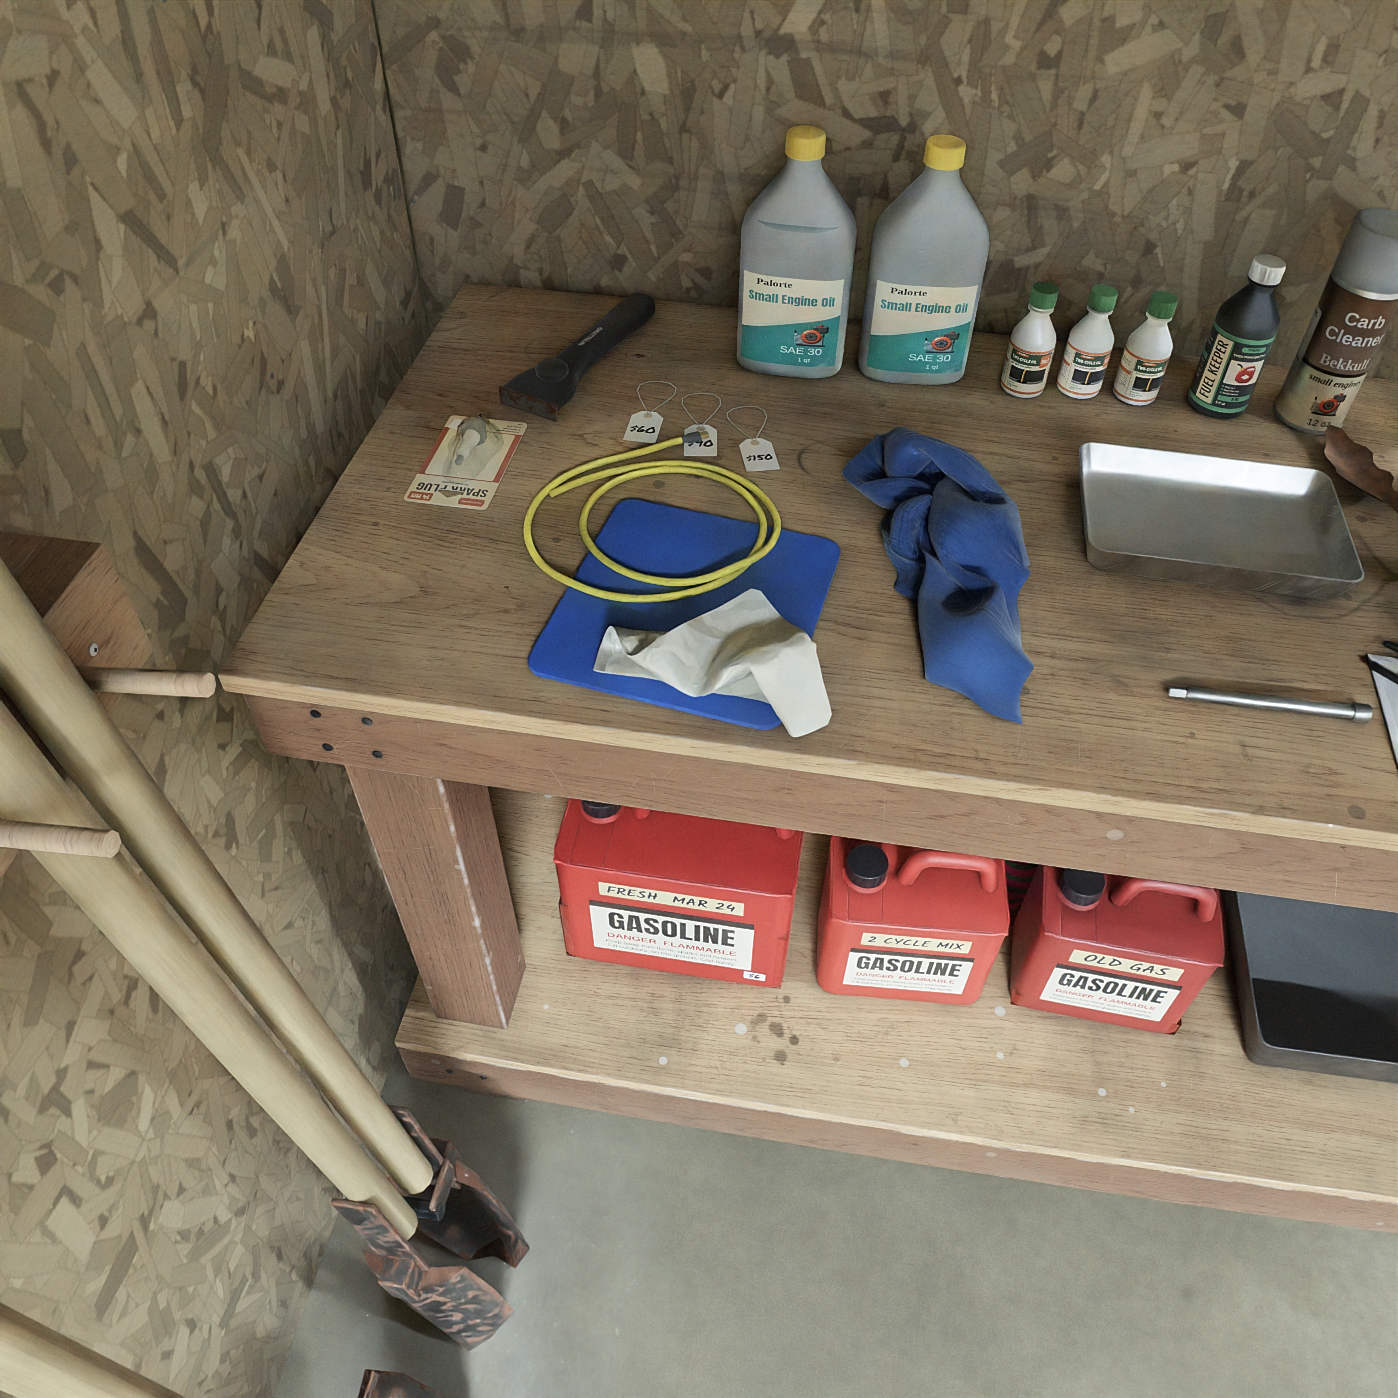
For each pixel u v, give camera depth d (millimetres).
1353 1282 1340
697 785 851
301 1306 1289
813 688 788
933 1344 1297
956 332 1055
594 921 1311
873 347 1076
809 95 1045
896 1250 1368
